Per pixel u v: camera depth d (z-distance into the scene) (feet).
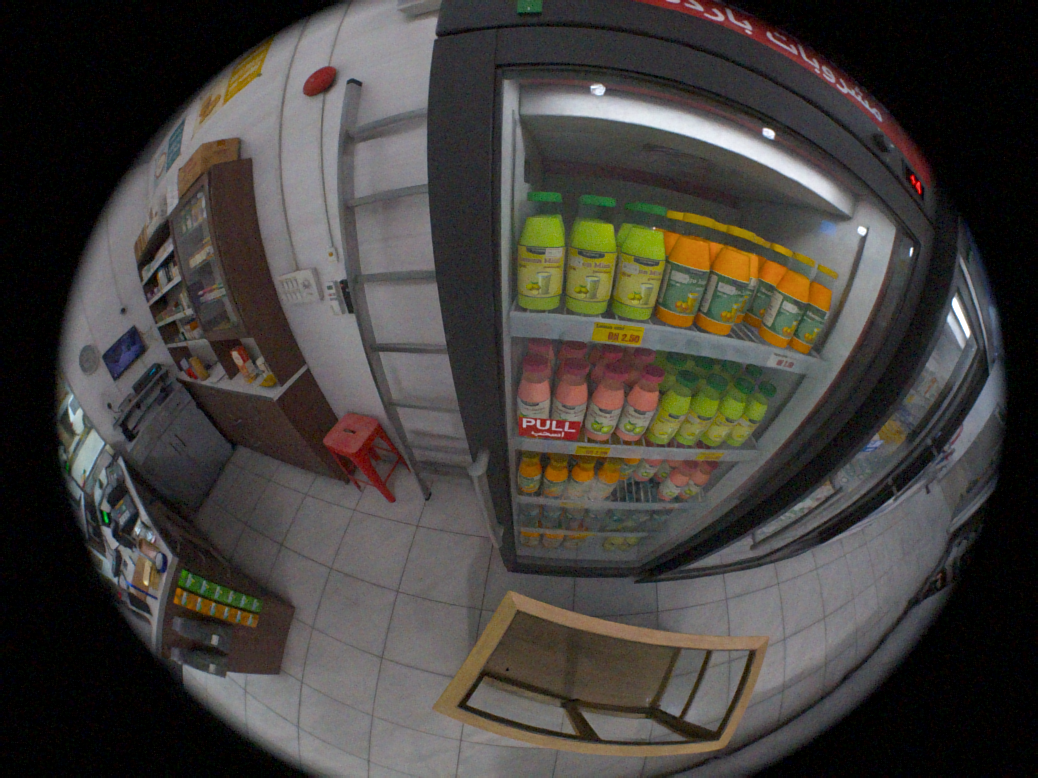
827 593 2.527
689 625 3.043
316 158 1.601
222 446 4.753
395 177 1.937
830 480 1.075
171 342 3.054
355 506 4.814
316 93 0.818
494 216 0.593
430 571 3.979
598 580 3.962
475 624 3.279
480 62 0.249
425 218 2.289
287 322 3.276
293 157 1.500
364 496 5.033
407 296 2.961
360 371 3.907
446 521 4.811
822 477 1.078
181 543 1.440
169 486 2.596
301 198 1.953
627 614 3.402
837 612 1.975
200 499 3.667
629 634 1.719
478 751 1.133
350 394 4.332
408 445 4.073
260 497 4.445
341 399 4.468
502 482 1.491
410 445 4.067
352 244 2.213
